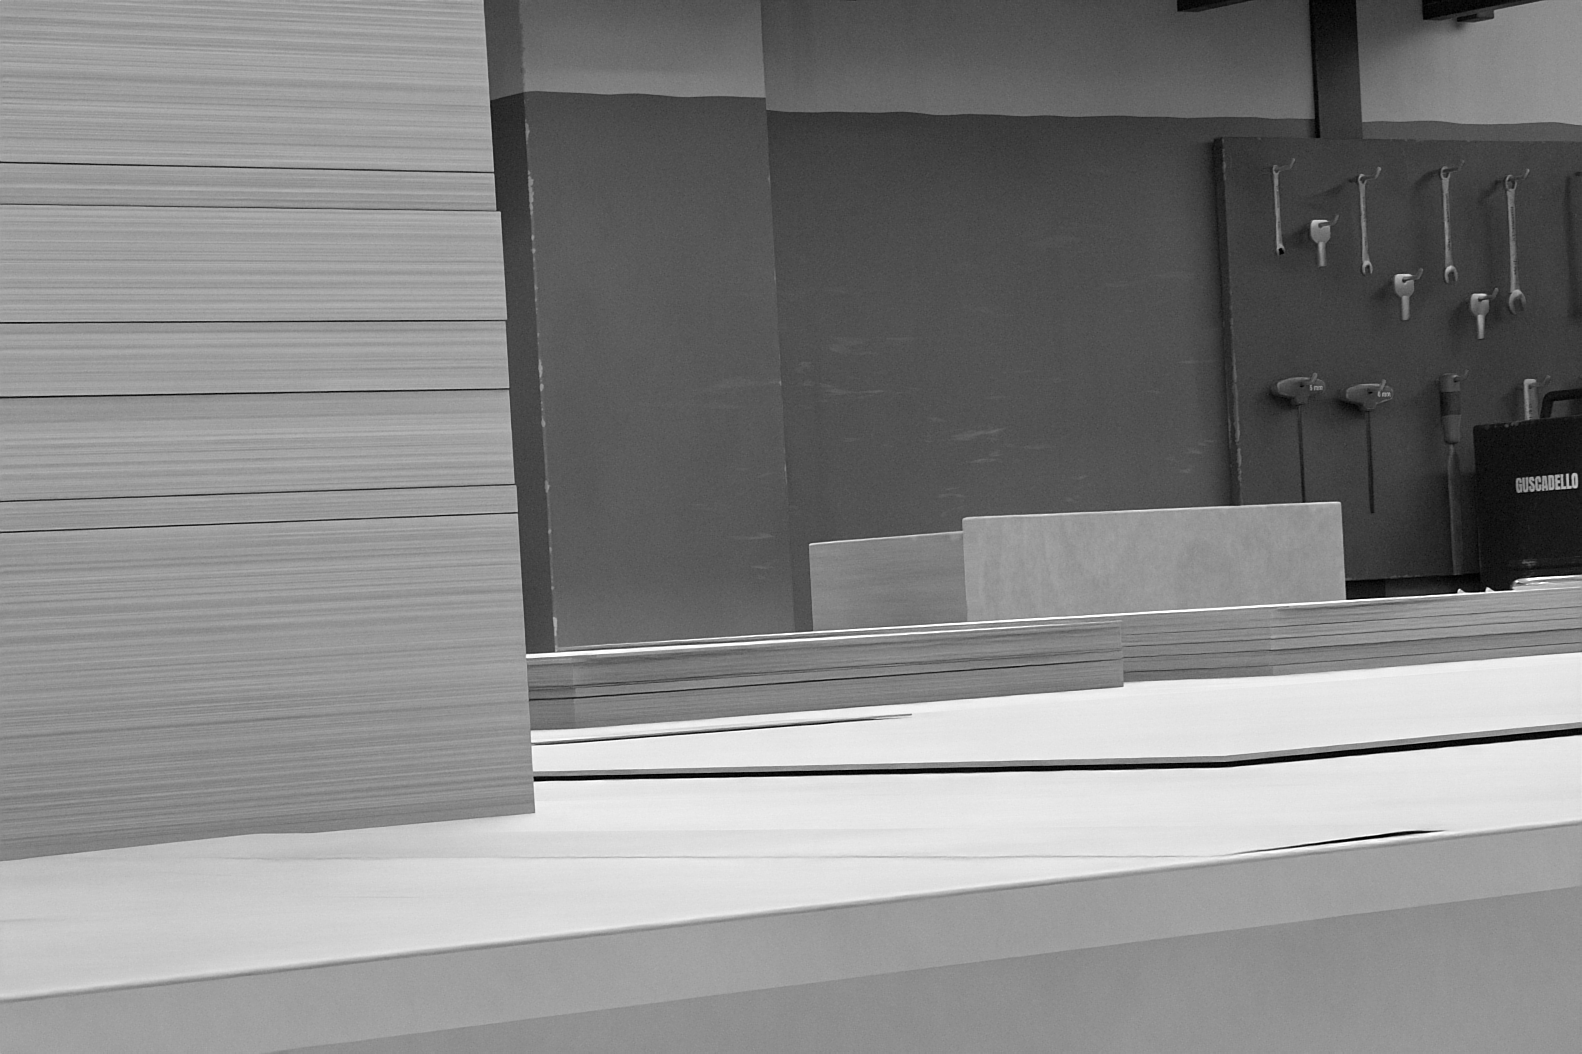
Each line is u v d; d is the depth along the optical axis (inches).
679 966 10.22
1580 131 274.38
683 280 231.78
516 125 227.22
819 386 242.72
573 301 228.06
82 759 15.82
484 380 16.92
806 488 242.22
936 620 62.20
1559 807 12.91
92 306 15.85
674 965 10.21
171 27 16.08
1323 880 11.56
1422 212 265.55
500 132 228.37
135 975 9.50
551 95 227.36
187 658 16.10
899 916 10.65
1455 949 11.83
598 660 32.34
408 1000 9.74
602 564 228.98
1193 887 11.27
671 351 231.35
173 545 16.06
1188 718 23.22
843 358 243.61
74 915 11.93
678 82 231.65
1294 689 28.69
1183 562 55.11
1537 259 270.72
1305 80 262.06
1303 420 260.34
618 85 229.60
